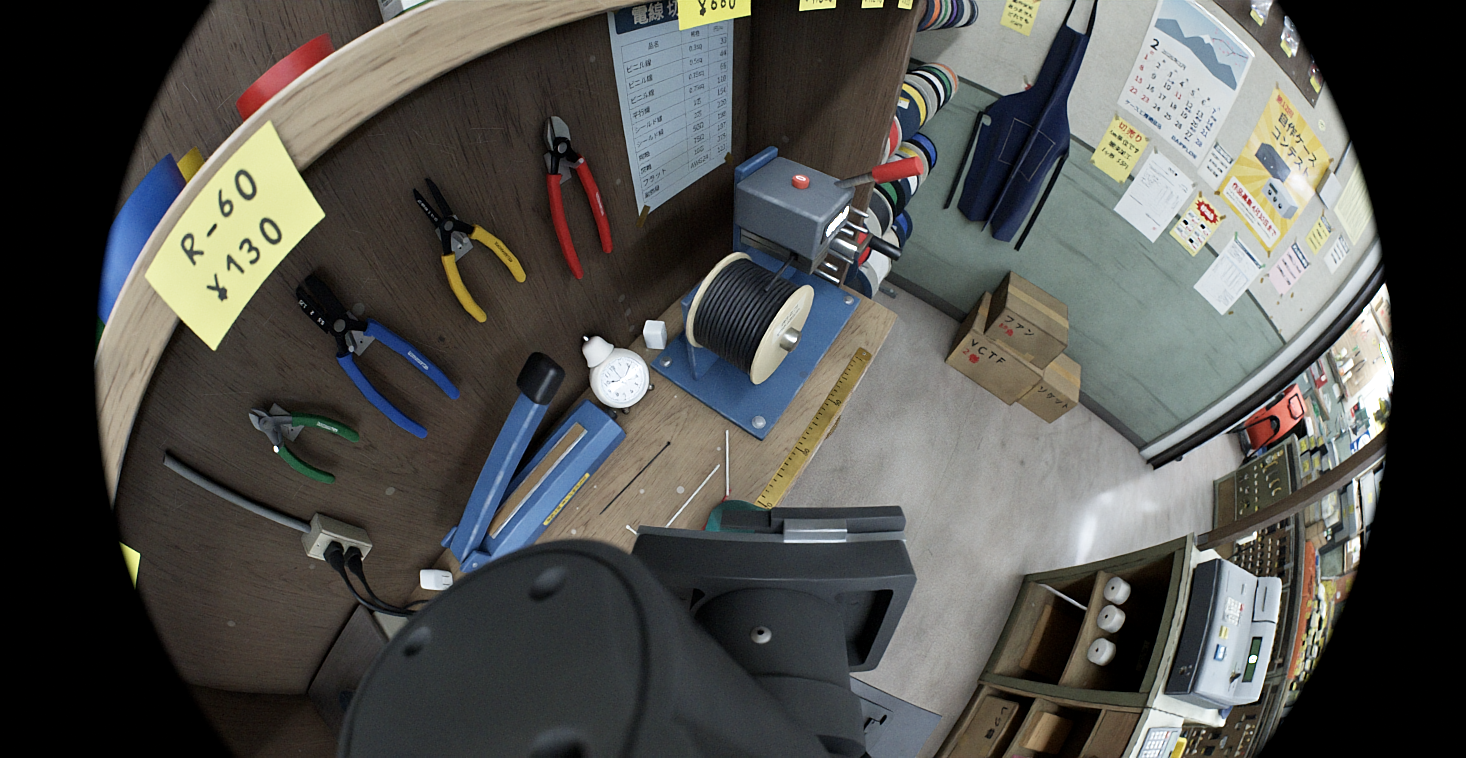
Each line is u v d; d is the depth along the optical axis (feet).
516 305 1.320
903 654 3.322
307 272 0.556
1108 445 4.610
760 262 1.875
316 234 0.540
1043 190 3.475
